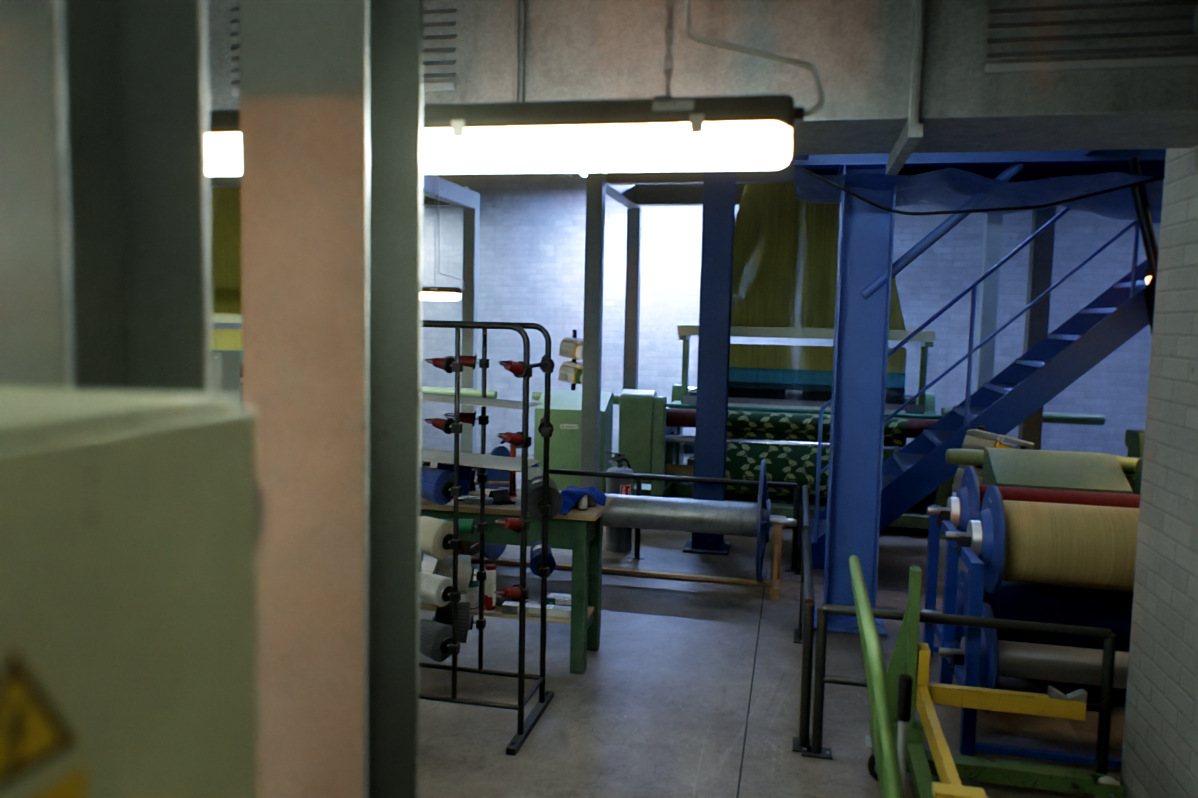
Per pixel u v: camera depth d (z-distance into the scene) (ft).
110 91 3.072
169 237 3.124
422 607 15.275
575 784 11.106
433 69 9.634
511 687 13.952
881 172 16.564
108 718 1.689
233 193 29.677
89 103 2.985
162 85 3.084
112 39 3.072
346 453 4.351
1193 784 9.172
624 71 9.210
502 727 12.594
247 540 2.095
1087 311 21.326
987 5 8.455
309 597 4.452
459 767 11.458
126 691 1.732
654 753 11.943
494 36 9.467
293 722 4.525
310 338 4.344
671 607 18.000
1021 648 12.708
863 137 9.583
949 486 24.170
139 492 1.743
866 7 8.679
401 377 4.925
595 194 24.751
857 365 16.914
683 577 19.919
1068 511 12.337
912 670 11.259
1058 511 12.352
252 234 4.367
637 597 18.594
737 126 4.946
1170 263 10.239
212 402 2.012
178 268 3.126
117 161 3.115
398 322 4.904
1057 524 12.198
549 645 15.768
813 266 26.431
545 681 14.210
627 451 25.921
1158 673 10.119
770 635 16.530
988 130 9.116
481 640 13.324
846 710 13.411
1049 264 22.486
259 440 4.444
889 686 11.449
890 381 26.170
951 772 9.095
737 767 11.623
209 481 1.950
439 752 11.838
